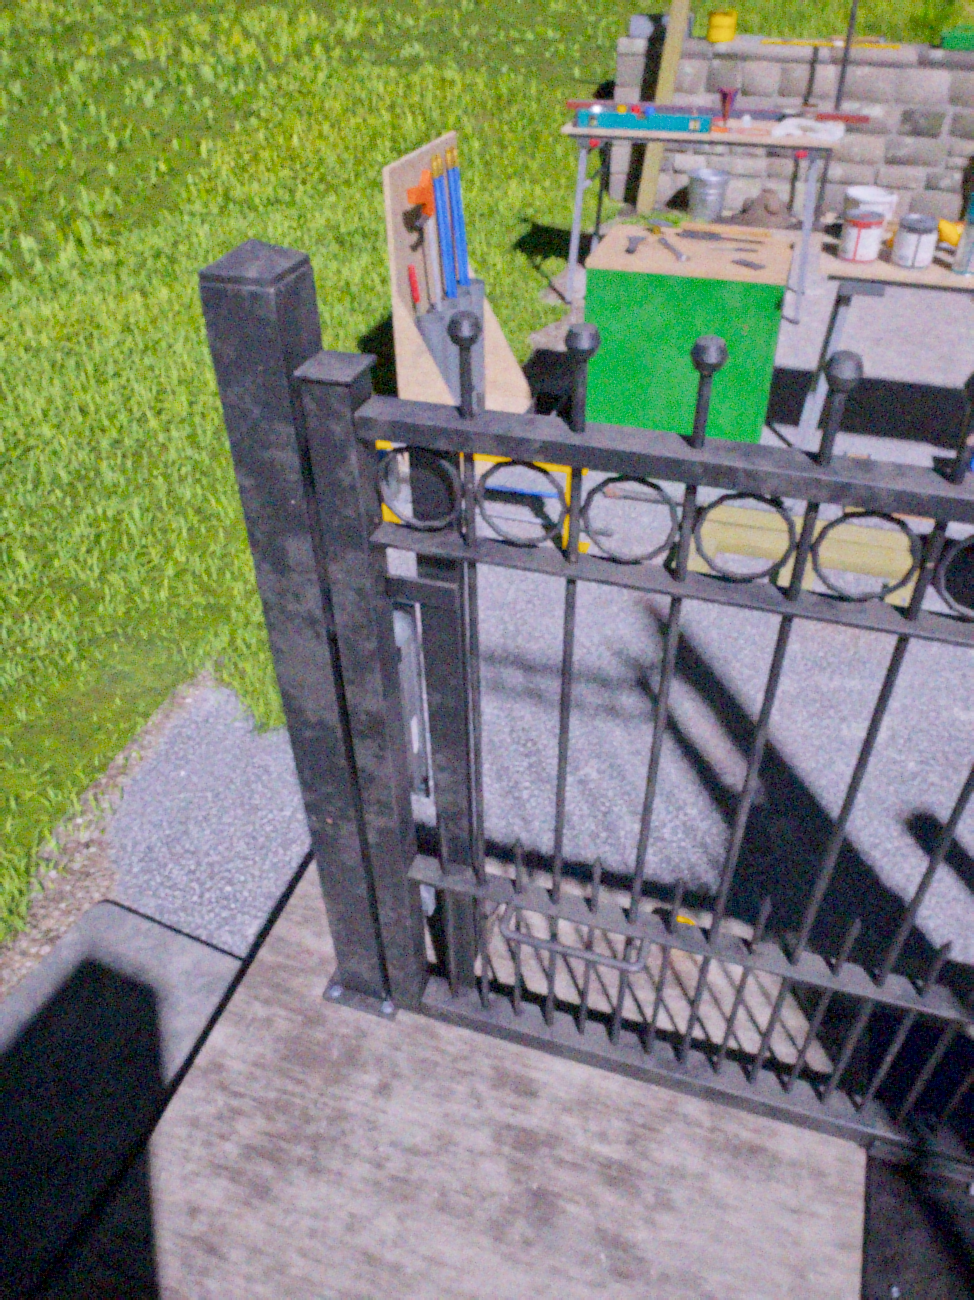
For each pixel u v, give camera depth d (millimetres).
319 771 1209
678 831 2034
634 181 6093
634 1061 1379
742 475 763
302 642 1071
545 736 2272
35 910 1902
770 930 1636
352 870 1326
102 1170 1473
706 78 5617
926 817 2047
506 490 3181
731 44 5452
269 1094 1426
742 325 2824
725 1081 1352
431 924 1662
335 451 876
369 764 1143
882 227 2486
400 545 926
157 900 1918
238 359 865
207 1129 1385
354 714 1096
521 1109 1402
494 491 3202
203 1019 1678
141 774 2198
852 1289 1201
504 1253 1248
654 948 1614
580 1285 1215
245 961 1804
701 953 1170
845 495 745
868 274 2493
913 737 2241
